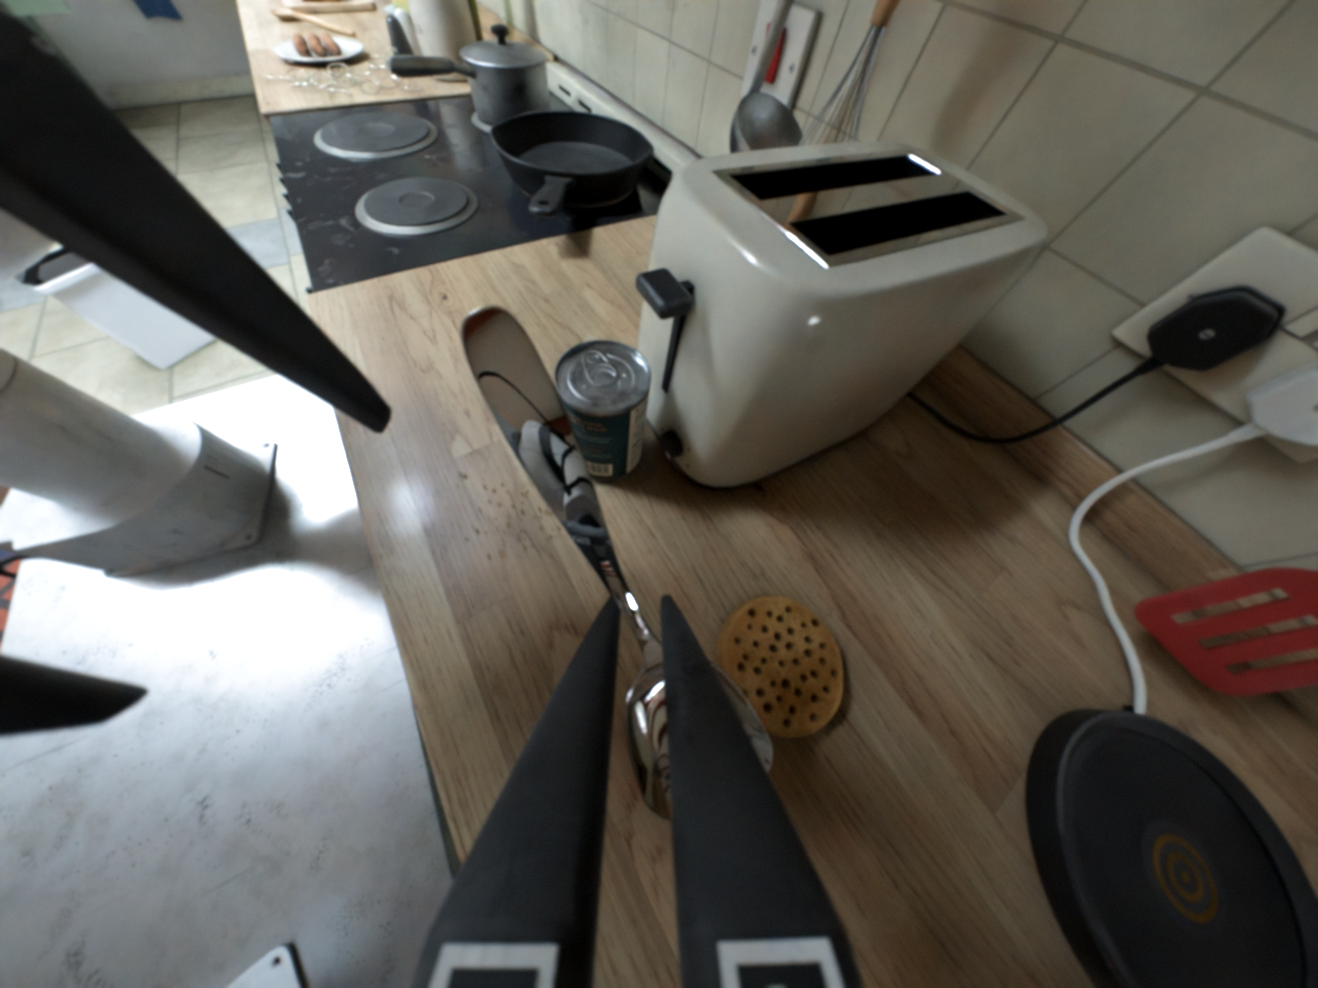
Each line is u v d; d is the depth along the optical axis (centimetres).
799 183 22.7
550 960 5.0
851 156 23.3
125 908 21.7
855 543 30.4
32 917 20.9
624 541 28.5
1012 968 18.5
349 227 46.6
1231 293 21.3
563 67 74.5
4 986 19.3
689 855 6.4
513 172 51.5
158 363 136.2
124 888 22.1
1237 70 19.0
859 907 19.3
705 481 29.5
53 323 144.9
